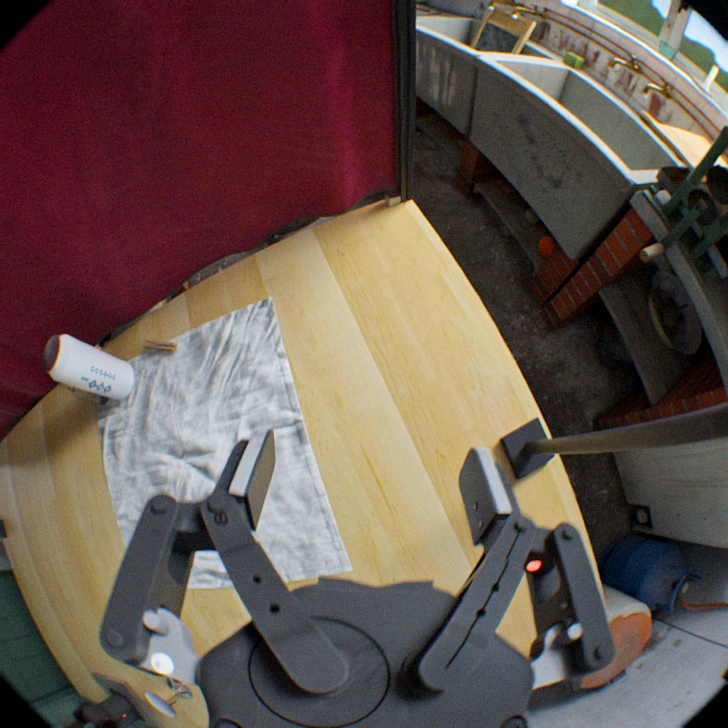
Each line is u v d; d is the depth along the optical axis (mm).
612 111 689
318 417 407
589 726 244
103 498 390
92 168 209
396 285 447
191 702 267
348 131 348
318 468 390
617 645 414
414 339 425
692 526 578
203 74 192
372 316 437
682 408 620
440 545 353
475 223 1471
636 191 554
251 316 450
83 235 267
